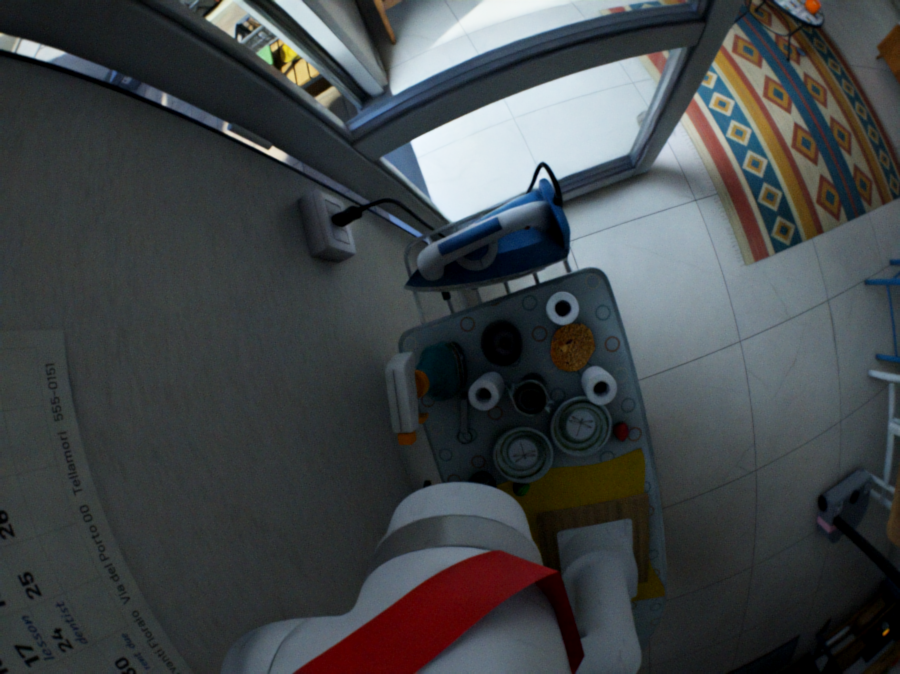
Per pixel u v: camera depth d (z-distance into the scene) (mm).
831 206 858
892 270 697
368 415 527
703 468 1158
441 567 98
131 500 174
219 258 335
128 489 175
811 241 933
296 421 380
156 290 250
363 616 85
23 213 123
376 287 697
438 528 120
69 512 120
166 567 175
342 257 558
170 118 282
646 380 1237
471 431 577
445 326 583
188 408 254
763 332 1057
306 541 323
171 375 247
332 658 66
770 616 945
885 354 750
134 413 203
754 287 1063
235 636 194
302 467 363
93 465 155
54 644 56
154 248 254
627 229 1232
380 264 750
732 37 921
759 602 992
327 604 305
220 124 1905
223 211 353
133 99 228
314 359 449
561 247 472
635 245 1226
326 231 496
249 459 299
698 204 1125
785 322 1014
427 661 60
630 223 1226
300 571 296
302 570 299
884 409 744
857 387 843
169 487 210
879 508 684
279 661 68
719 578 1100
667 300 1197
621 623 293
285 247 455
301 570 298
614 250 1254
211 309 310
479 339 567
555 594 93
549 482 539
